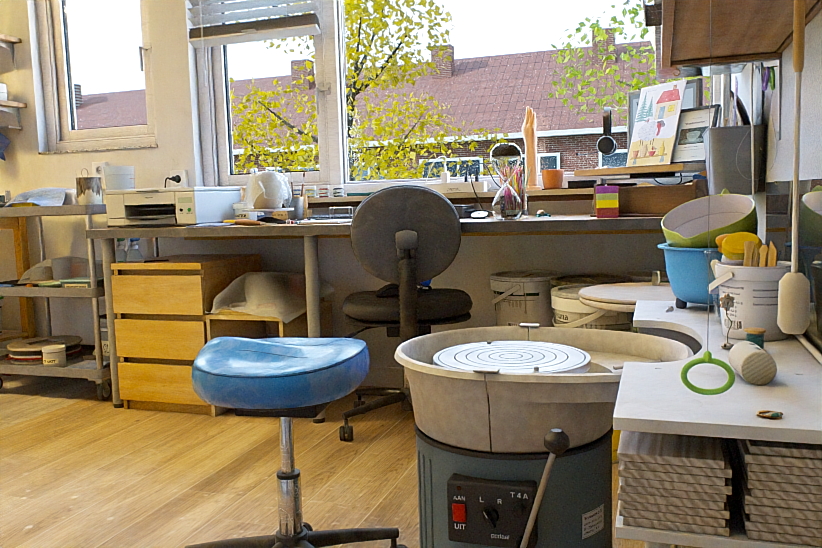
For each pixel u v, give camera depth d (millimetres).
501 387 1218
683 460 853
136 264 2881
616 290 2020
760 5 1158
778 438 812
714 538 845
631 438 925
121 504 2036
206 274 2821
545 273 2850
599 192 2312
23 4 3654
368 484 2121
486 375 1208
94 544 1799
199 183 3460
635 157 2639
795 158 838
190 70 3392
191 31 3330
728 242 1401
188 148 3430
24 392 3330
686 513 860
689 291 1588
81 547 1785
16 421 2875
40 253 3634
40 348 3305
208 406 2860
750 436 821
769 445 827
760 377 982
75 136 3739
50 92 3724
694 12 1190
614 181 2878
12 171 3787
